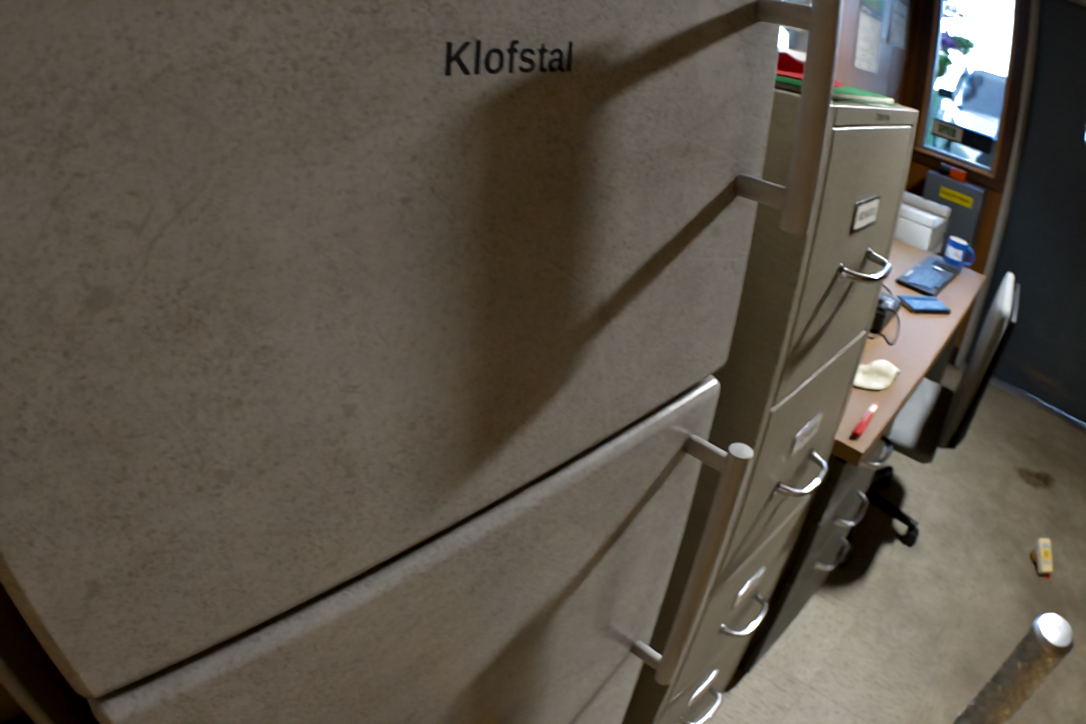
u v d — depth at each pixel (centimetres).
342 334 27.6
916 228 219.6
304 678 34.0
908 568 175.2
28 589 19.8
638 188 38.2
